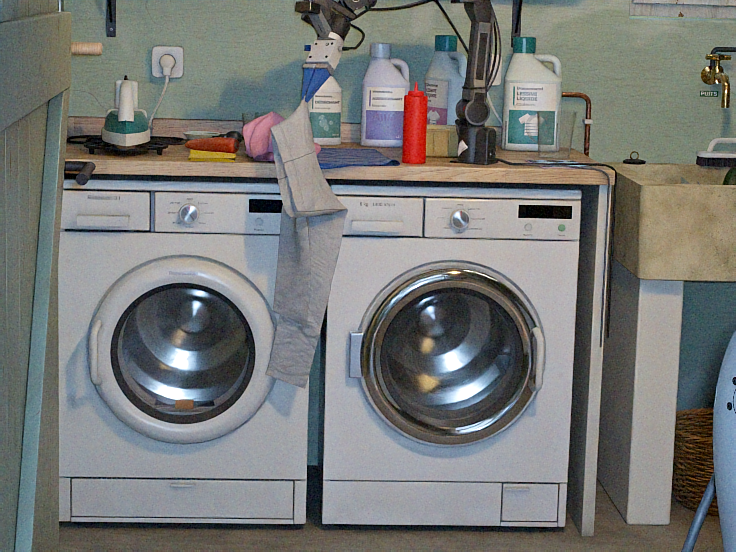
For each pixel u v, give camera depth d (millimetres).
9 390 1979
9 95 1768
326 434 4026
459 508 4076
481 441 4050
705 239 4013
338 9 3855
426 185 3962
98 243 3922
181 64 4393
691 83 4511
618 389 4312
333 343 3990
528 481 4071
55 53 2252
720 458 1075
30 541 2051
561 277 3992
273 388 4001
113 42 4418
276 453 4028
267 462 4031
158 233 3927
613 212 4018
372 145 4328
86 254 3925
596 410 4035
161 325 4408
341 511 4062
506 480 4068
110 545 3928
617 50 4486
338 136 4353
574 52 4481
